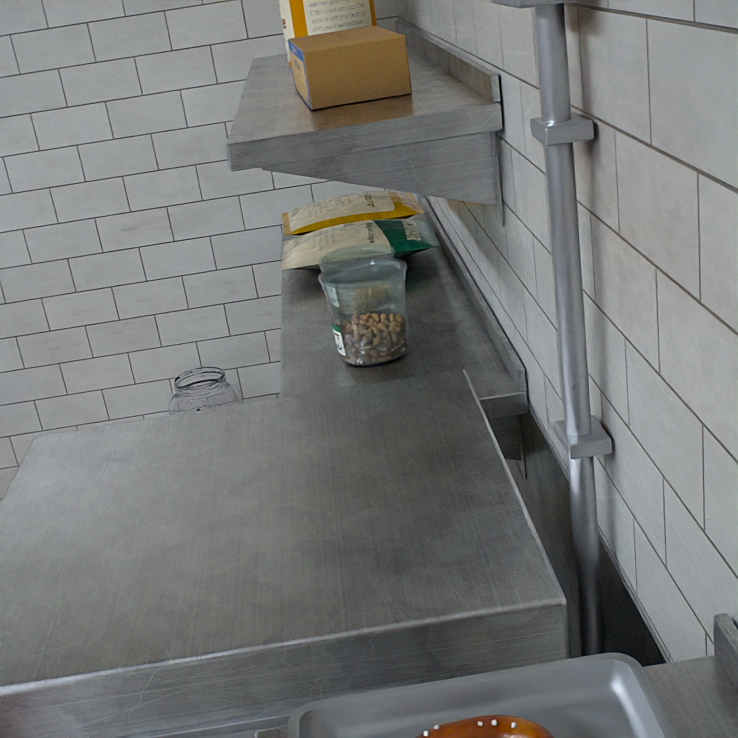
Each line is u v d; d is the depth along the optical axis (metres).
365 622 0.792
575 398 0.844
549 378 1.089
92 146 2.130
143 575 0.898
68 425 2.358
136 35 2.056
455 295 1.582
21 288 2.230
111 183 2.162
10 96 2.080
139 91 2.097
